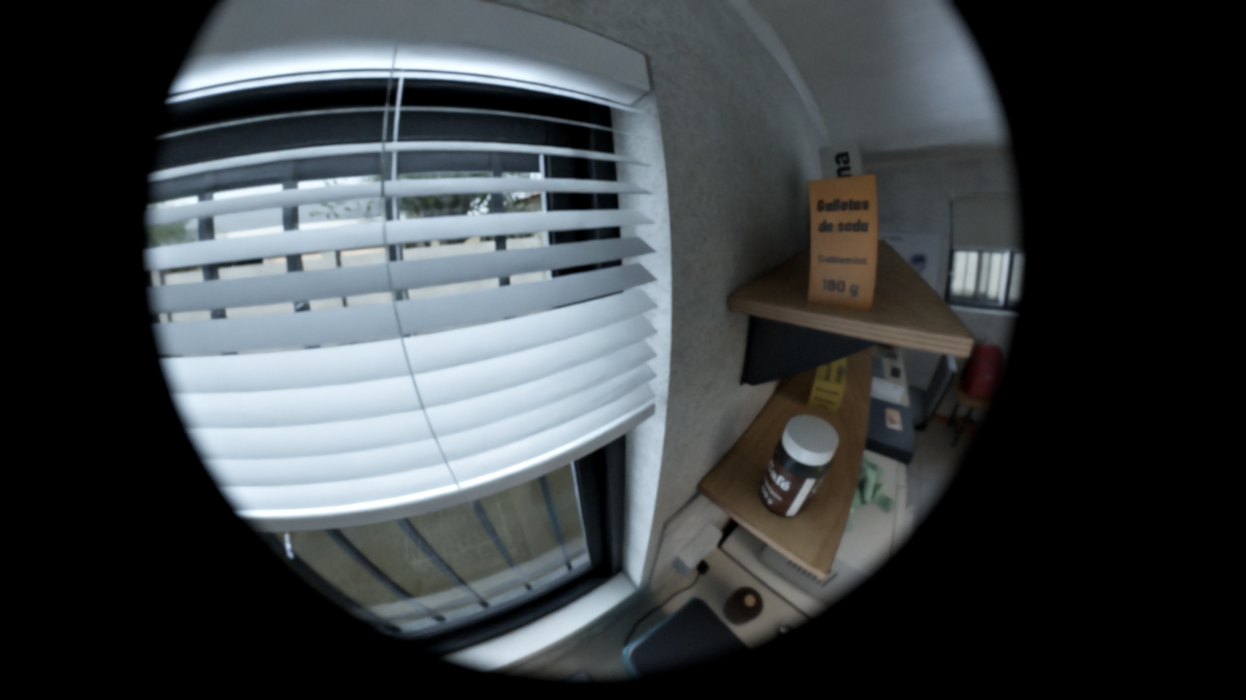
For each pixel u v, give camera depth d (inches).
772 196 12.57
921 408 24.59
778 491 6.63
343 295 3.15
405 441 3.53
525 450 5.18
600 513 10.84
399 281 3.87
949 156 26.92
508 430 5.03
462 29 3.81
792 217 15.60
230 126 2.86
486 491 4.26
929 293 4.26
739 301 8.64
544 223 5.49
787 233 14.66
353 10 2.55
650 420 8.32
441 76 4.26
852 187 5.24
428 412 4.28
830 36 12.08
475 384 4.63
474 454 4.27
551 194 8.96
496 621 6.06
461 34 3.81
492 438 4.74
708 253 8.32
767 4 11.20
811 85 20.43
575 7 5.23
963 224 25.84
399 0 3.00
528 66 5.11
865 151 39.76
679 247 7.37
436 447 4.13
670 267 7.19
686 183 7.54
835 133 33.20
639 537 9.04
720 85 9.27
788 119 16.70
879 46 10.47
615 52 5.92
